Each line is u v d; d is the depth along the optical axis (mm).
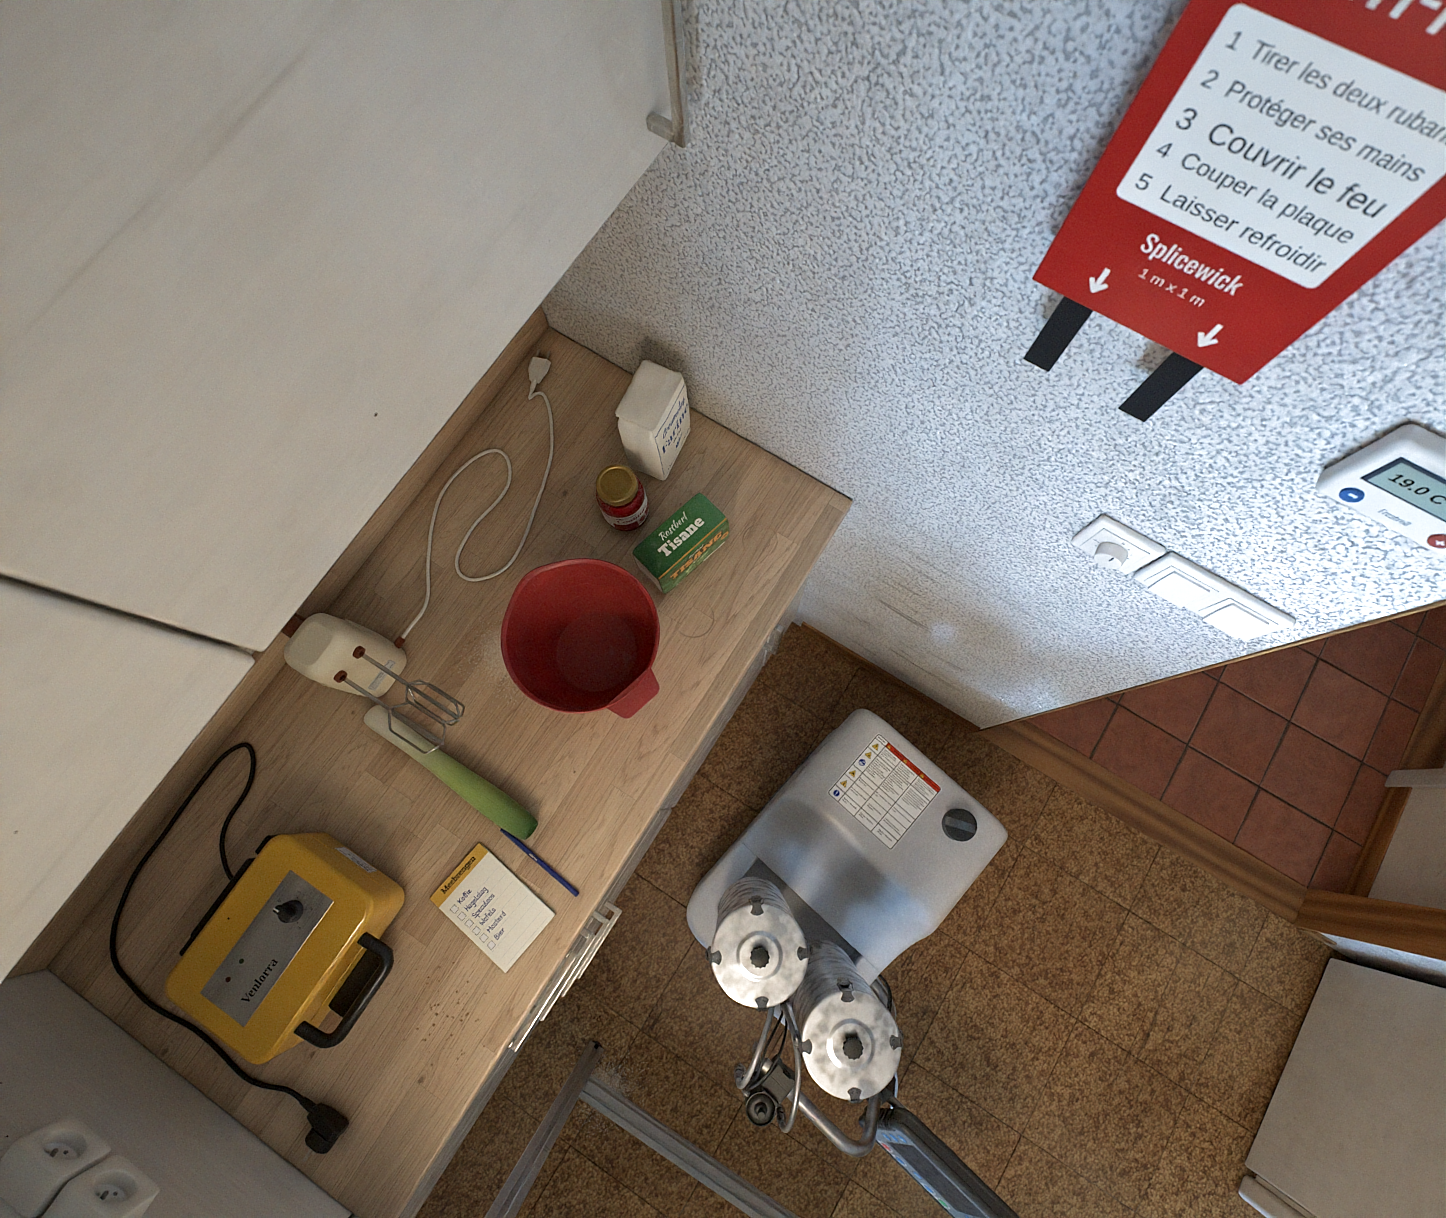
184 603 470
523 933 999
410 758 1061
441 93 433
